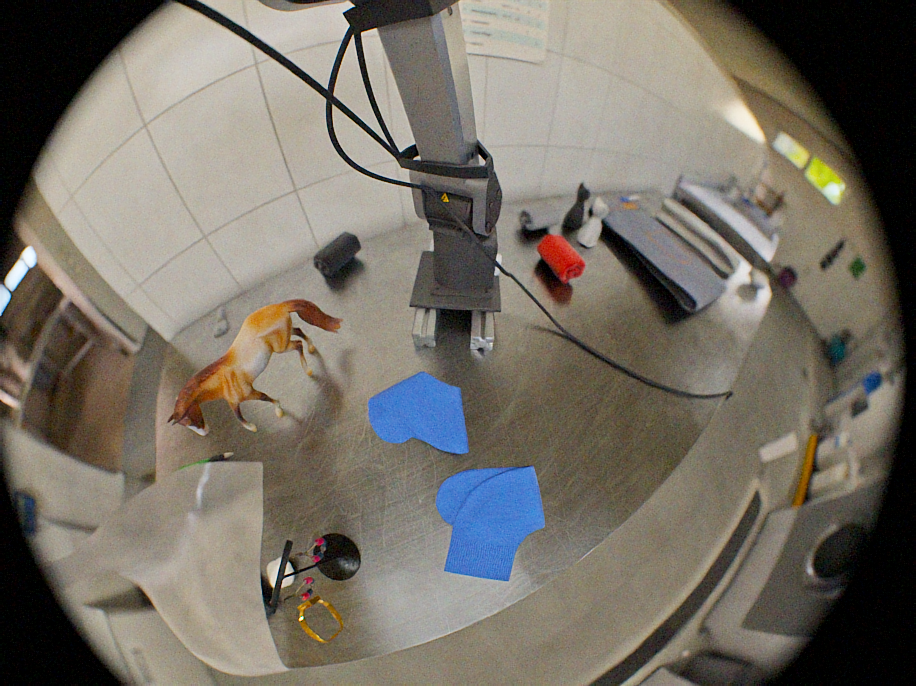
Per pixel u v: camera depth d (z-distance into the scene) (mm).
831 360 1255
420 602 206
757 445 960
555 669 560
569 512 252
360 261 469
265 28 106
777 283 2013
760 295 474
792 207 1299
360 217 482
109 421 1060
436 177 228
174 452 273
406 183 230
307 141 305
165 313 364
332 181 390
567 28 218
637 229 493
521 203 590
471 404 323
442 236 297
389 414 312
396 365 353
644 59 271
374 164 400
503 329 381
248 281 452
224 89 155
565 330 371
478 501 261
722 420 1089
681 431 289
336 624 185
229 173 271
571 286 430
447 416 304
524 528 242
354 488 271
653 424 298
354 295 422
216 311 425
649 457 276
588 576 791
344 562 223
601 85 356
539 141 479
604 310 402
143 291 296
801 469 753
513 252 476
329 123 137
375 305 409
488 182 217
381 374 346
